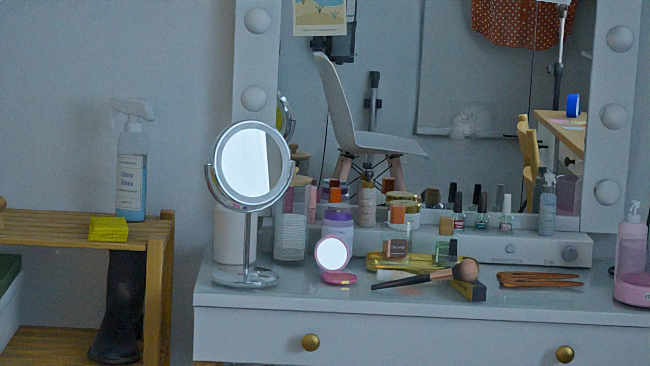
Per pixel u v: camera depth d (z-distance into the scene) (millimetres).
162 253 2777
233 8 3005
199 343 2662
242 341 2663
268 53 2965
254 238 2848
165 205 3068
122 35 3011
